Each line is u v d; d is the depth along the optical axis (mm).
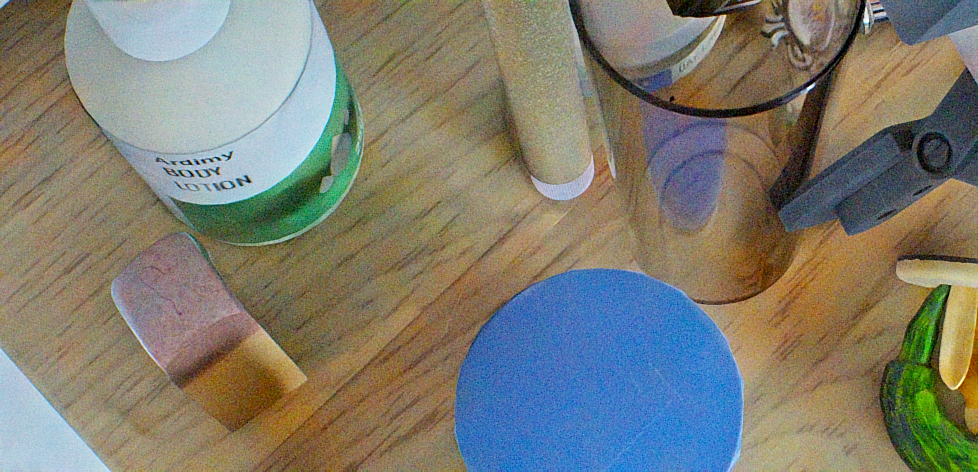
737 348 503
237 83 421
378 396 492
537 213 510
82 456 831
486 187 512
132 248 499
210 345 427
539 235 509
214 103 420
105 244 499
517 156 515
